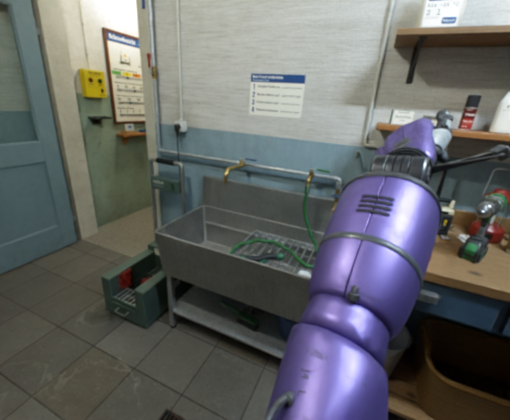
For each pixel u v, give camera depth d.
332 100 1.300
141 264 1.812
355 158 1.337
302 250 1.552
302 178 1.478
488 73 1.047
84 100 2.386
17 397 1.202
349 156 1.345
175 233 1.529
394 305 0.264
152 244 1.923
